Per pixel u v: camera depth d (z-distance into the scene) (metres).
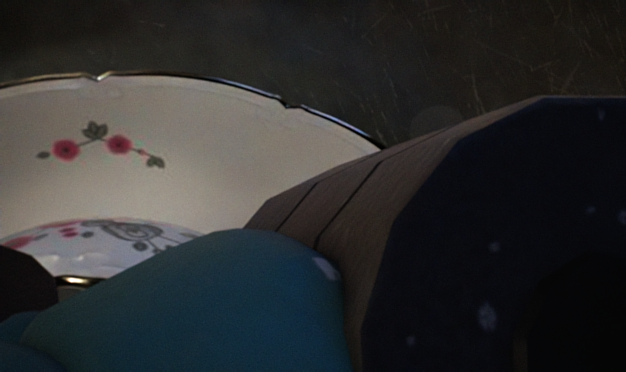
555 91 0.515
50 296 0.086
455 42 0.507
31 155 0.502
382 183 0.050
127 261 0.428
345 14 0.502
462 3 0.503
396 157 0.051
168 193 0.513
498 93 0.514
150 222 0.461
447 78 0.511
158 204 0.515
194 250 0.050
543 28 0.507
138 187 0.512
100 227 0.450
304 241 0.052
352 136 0.498
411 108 0.514
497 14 0.504
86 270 0.422
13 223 0.515
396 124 0.516
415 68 0.510
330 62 0.508
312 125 0.496
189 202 0.515
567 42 0.509
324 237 0.051
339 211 0.052
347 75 0.509
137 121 0.496
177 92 0.490
